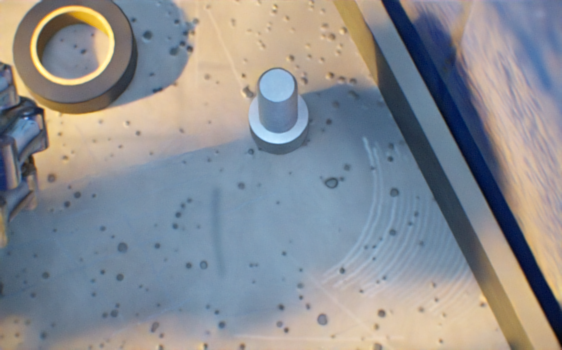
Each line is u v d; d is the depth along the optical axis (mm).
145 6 739
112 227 706
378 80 714
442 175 666
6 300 696
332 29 734
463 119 681
